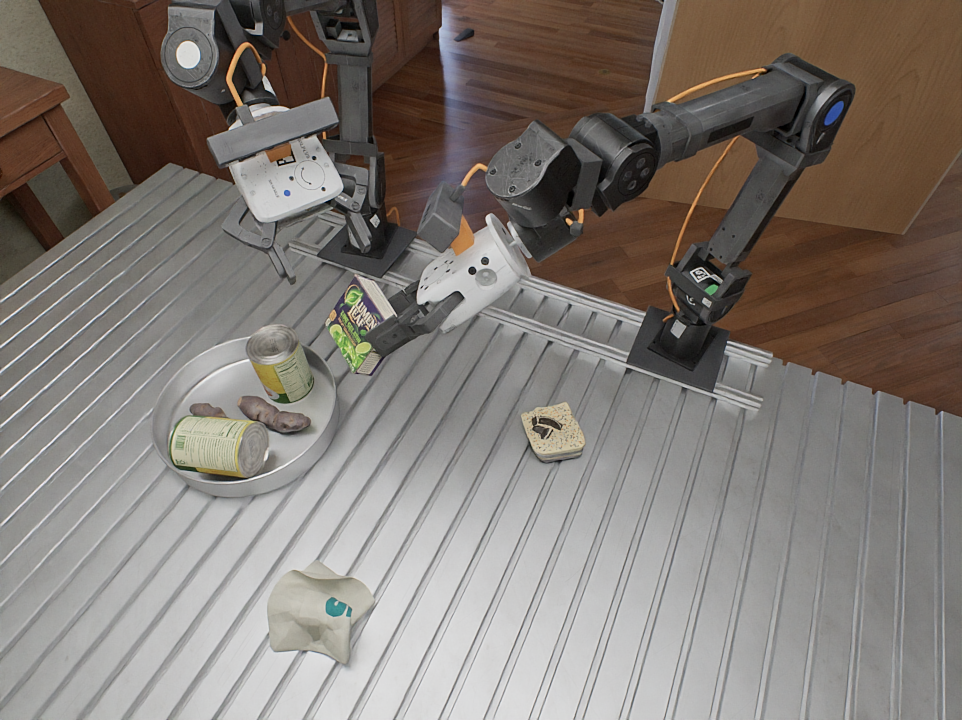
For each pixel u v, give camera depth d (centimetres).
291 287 109.5
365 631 73.0
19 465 86.8
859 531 81.1
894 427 91.4
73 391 95.1
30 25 179.0
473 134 278.9
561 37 341.8
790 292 215.6
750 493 84.5
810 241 233.0
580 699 68.6
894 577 77.3
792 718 67.4
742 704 68.3
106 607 74.6
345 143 97.5
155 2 168.6
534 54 328.7
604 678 69.9
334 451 88.4
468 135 278.4
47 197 200.5
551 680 69.8
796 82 62.8
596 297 105.4
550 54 328.8
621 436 90.2
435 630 73.1
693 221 240.2
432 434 90.6
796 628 73.4
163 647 71.8
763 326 205.4
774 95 61.3
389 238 113.3
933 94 195.9
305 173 63.7
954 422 92.0
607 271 222.0
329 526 81.2
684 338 91.9
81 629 73.0
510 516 82.2
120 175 222.2
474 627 73.3
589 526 81.4
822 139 67.6
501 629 73.2
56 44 187.3
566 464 87.2
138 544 80.2
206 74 56.0
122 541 79.8
